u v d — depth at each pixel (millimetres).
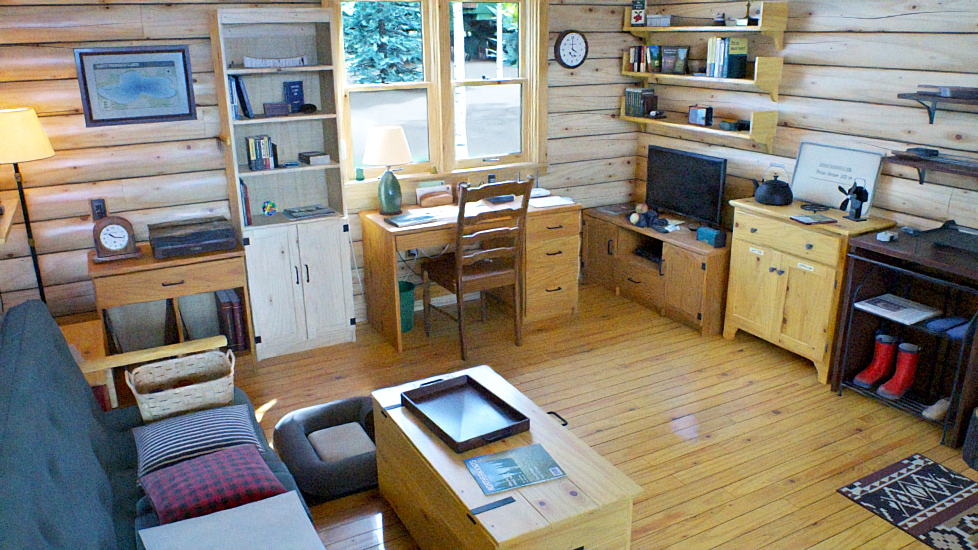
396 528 2826
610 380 4010
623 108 5323
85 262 3980
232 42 4014
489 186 3936
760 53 4416
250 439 2499
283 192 4377
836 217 3878
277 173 4330
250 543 1785
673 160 4986
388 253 4262
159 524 2005
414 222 4241
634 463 3235
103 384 3113
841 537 2731
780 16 4166
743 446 3353
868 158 3880
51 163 3772
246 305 4000
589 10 5053
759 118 4305
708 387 3915
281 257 4168
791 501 2950
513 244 4705
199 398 2740
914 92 3610
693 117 4786
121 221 3721
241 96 3940
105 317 3792
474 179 4959
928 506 2882
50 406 2105
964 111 3435
